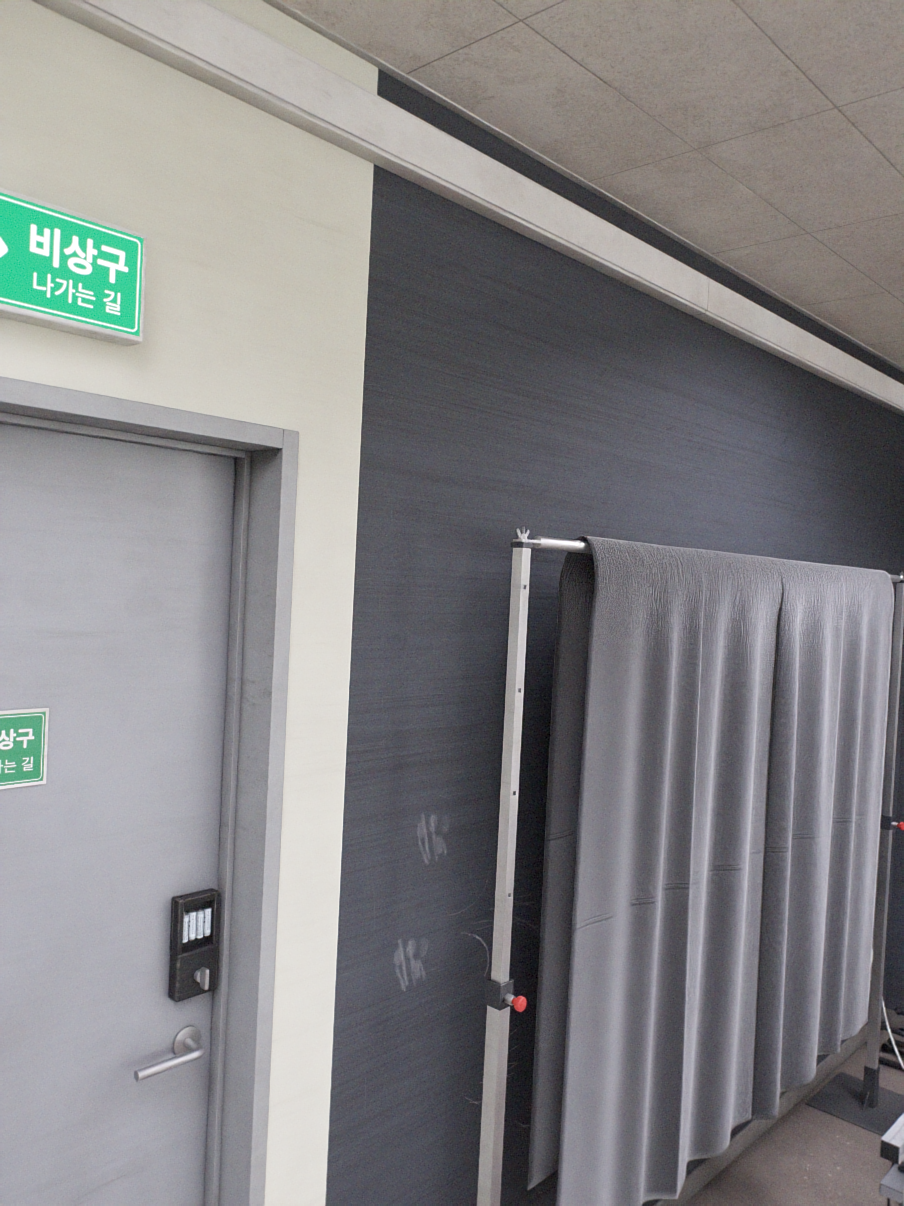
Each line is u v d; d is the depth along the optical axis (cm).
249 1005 169.9
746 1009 264.4
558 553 227.0
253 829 169.9
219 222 155.2
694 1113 246.4
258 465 170.6
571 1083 199.8
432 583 196.0
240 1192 170.9
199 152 151.8
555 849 205.0
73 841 154.5
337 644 178.2
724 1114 249.3
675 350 261.1
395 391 185.6
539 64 174.5
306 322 169.1
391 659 188.6
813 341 315.2
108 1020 160.7
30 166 132.8
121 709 159.4
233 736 172.4
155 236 147.1
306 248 168.2
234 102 156.0
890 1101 353.3
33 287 129.5
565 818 207.1
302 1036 177.0
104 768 157.8
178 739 167.6
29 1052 151.0
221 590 172.5
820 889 286.8
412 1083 199.5
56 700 151.2
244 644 172.6
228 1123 173.7
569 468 228.4
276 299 164.1
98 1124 160.3
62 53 135.2
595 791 200.7
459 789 205.5
